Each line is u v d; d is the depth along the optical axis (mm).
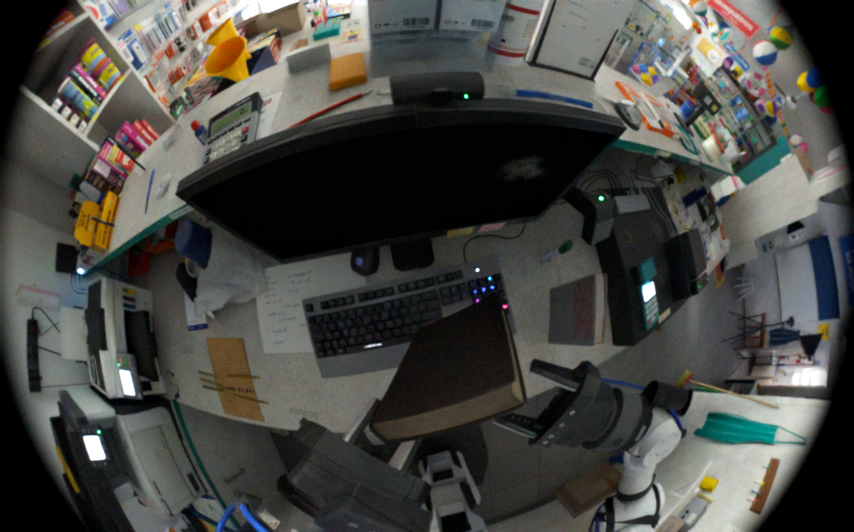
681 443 553
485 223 510
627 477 153
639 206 535
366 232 442
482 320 286
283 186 254
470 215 458
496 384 161
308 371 522
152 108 438
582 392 192
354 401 510
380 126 203
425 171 295
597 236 436
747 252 950
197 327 511
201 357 495
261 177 224
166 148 332
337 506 59
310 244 440
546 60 396
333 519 53
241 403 472
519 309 579
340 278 583
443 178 318
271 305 557
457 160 283
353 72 347
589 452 1066
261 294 562
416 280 571
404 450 175
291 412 487
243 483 527
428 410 172
